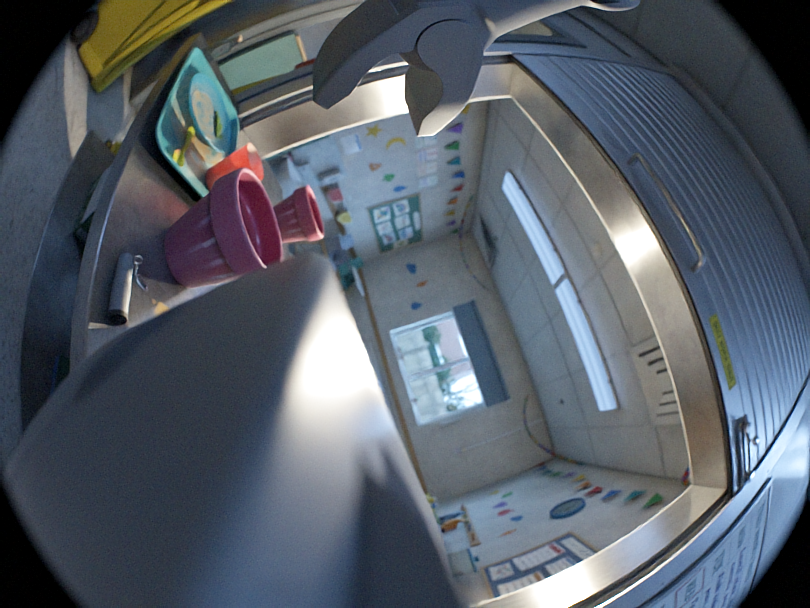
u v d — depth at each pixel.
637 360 1.867
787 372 0.335
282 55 1.266
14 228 0.358
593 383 2.486
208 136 0.461
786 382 0.327
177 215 0.354
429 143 3.196
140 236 0.267
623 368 2.091
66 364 0.307
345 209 3.851
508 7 0.127
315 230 0.748
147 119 0.271
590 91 0.612
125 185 0.238
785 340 0.358
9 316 0.348
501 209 3.648
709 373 0.407
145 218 0.278
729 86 0.469
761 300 0.401
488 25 0.145
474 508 3.126
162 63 1.171
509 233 3.655
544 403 4.069
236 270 0.325
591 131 0.556
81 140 0.689
